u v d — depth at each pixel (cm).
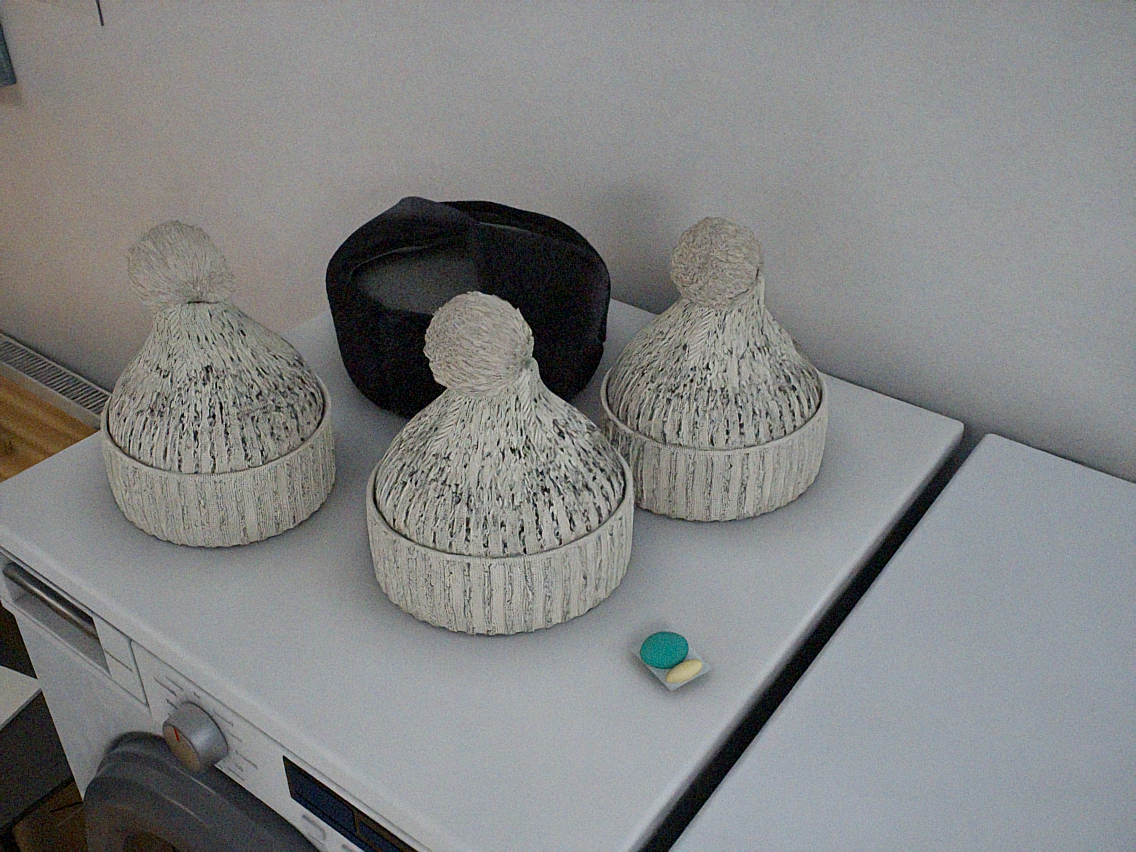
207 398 81.9
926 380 105.5
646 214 116.4
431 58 124.4
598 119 114.5
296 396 85.3
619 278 122.5
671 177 112.4
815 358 111.9
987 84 90.0
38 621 91.9
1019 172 91.6
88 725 98.4
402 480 76.8
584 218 121.6
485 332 70.8
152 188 170.2
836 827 65.4
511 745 70.1
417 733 70.8
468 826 65.3
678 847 64.3
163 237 80.1
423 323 92.6
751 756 69.5
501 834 64.8
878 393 103.4
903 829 65.3
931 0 89.6
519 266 97.0
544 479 75.2
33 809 124.4
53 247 197.9
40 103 178.5
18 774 127.2
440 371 72.3
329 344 109.8
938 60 91.4
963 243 97.2
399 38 125.9
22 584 90.5
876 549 88.3
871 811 66.3
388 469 78.4
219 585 81.7
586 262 96.8
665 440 85.3
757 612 79.9
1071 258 92.3
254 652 76.3
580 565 76.5
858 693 73.8
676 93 107.6
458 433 74.9
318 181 145.8
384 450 95.5
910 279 101.8
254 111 147.2
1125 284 90.6
